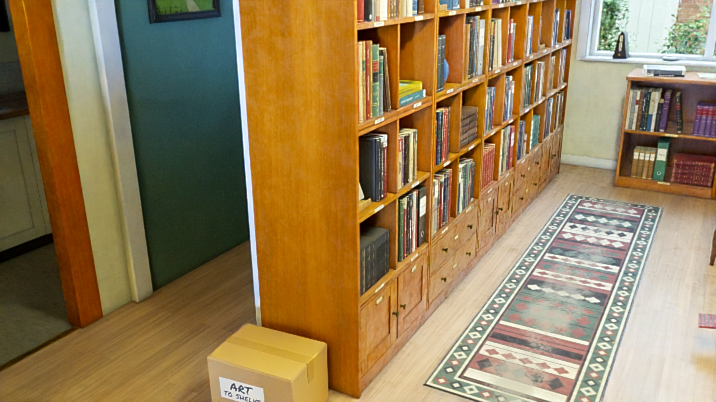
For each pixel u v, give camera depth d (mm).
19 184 3859
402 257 2817
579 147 5663
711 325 2864
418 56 2755
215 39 3617
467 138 3350
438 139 2960
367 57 2258
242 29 2327
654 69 4809
